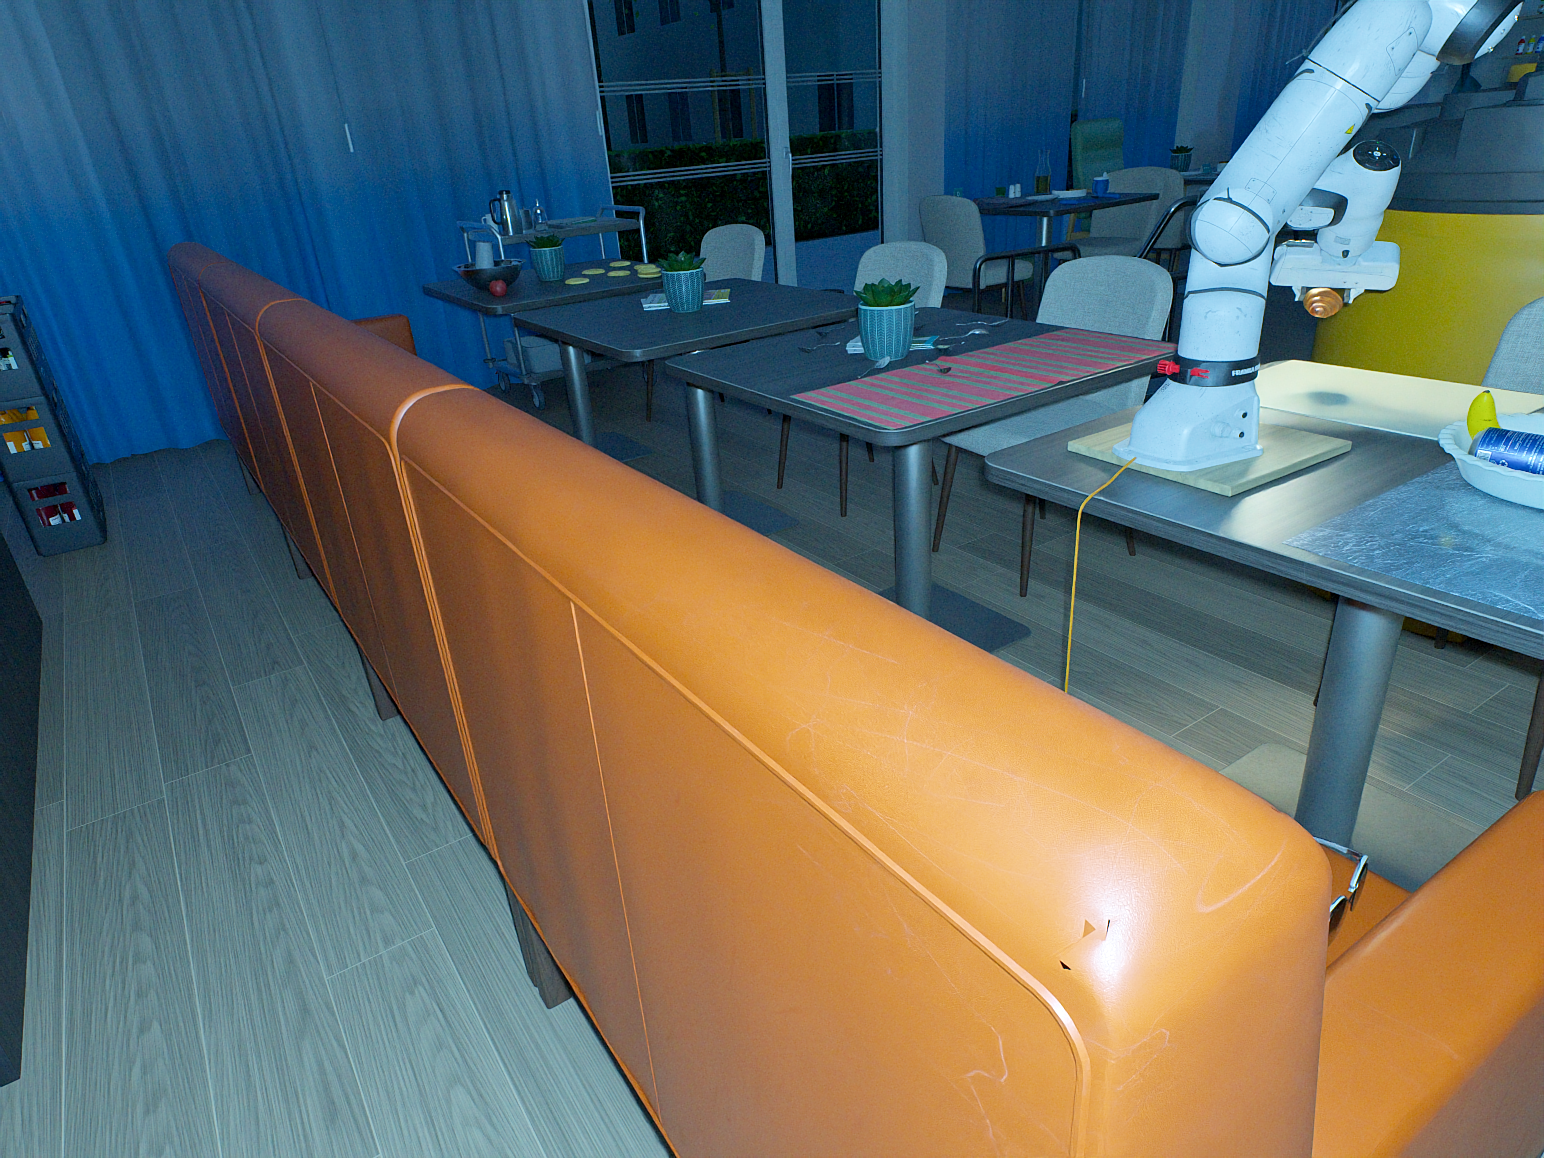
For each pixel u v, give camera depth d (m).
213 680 2.628
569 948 1.199
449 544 1.090
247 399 2.643
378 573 1.609
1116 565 2.891
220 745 2.333
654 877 0.808
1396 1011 0.730
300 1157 1.364
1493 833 0.896
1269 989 0.416
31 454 3.425
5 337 3.285
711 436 3.241
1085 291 2.835
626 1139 1.351
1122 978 0.371
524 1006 1.568
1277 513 1.293
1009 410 1.885
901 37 6.485
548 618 0.846
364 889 1.843
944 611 2.677
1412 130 2.151
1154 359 2.088
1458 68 9.920
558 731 0.929
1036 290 5.784
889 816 0.467
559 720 0.915
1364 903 1.065
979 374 2.071
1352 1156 0.639
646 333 2.756
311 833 2.006
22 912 1.811
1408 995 0.742
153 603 3.118
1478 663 2.287
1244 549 1.222
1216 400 1.426
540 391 4.937
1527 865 0.855
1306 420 1.638
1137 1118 0.394
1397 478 1.375
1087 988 0.375
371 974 1.653
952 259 5.302
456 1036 1.526
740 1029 0.735
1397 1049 0.702
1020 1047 0.425
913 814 0.455
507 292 3.689
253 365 2.265
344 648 2.745
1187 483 1.406
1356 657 1.567
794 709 0.534
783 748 0.538
